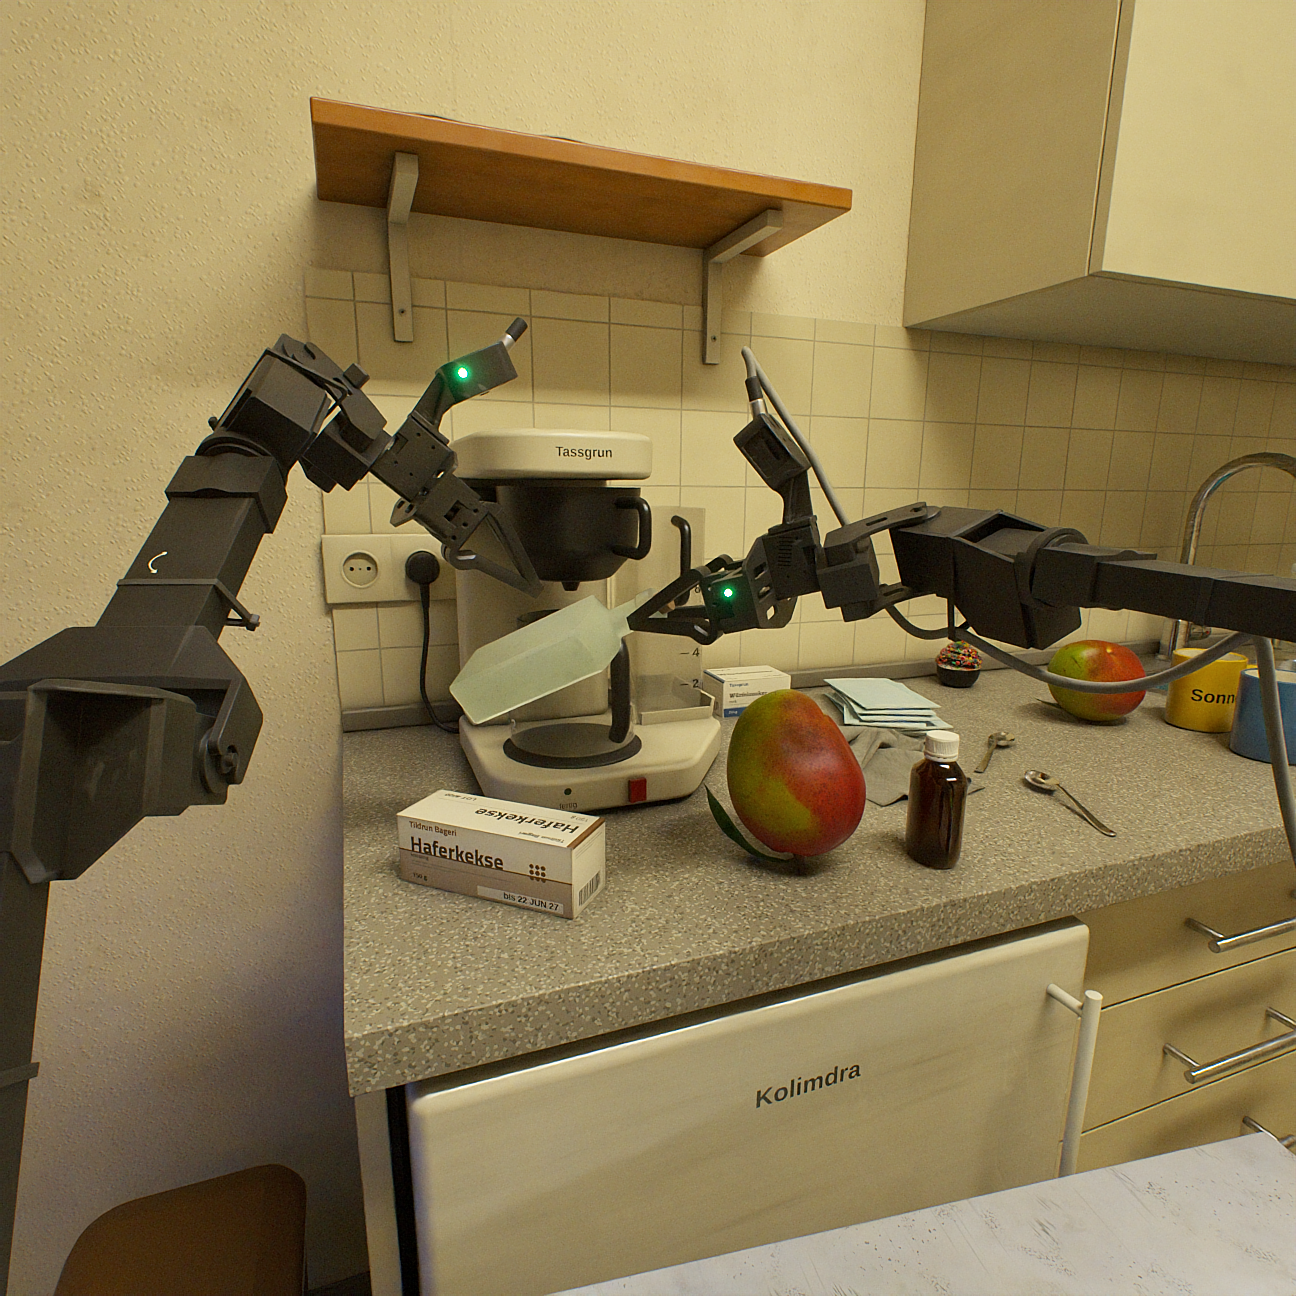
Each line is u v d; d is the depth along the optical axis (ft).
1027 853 2.151
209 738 0.955
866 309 3.663
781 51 3.266
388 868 2.035
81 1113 3.149
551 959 1.649
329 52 2.704
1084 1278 1.606
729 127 3.254
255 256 2.751
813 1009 1.818
